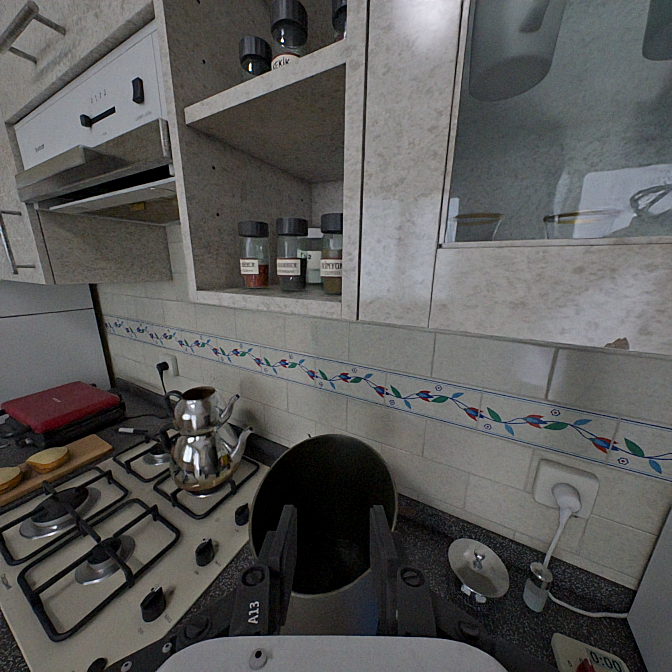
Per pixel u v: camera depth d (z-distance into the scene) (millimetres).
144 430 996
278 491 454
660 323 173
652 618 418
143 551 584
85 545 595
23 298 1072
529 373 496
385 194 238
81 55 409
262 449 902
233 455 726
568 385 471
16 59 511
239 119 338
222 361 932
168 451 768
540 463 507
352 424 718
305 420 799
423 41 201
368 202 246
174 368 1067
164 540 607
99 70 418
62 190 525
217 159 398
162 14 316
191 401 673
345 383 700
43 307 1124
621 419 446
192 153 365
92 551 558
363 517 503
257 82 288
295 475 491
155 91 367
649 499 451
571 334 196
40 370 1141
